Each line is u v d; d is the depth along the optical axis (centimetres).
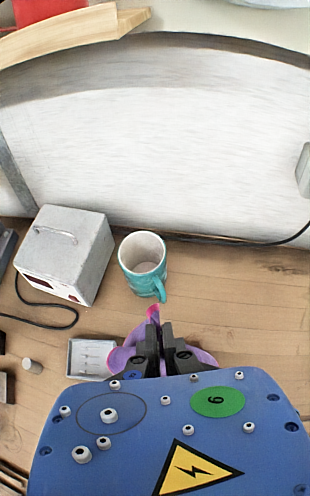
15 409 37.7
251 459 5.4
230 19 18.7
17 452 32.8
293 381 39.5
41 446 6.3
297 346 42.8
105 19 12.5
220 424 7.1
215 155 40.8
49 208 48.3
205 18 19.2
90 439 6.8
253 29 19.0
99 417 8.0
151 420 7.7
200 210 52.5
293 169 39.2
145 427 7.3
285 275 50.5
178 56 27.7
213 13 18.5
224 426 7.0
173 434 6.9
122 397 9.3
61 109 36.5
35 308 48.9
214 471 5.1
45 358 43.6
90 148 43.3
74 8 14.0
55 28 12.8
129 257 48.7
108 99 34.7
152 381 10.6
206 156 41.3
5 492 26.4
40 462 5.5
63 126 39.5
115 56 28.4
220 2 17.1
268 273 51.0
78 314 47.8
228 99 31.9
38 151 44.7
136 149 42.4
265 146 37.1
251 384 9.3
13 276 52.9
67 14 11.8
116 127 39.0
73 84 32.5
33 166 48.3
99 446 6.3
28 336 45.8
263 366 41.7
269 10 16.4
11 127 39.7
